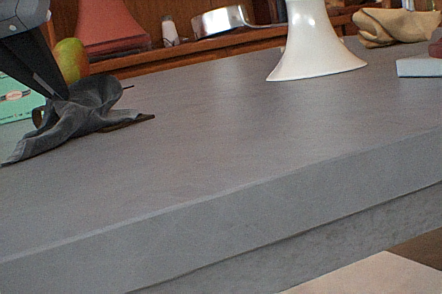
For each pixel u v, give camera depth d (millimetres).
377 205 327
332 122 407
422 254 2231
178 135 475
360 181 318
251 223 293
